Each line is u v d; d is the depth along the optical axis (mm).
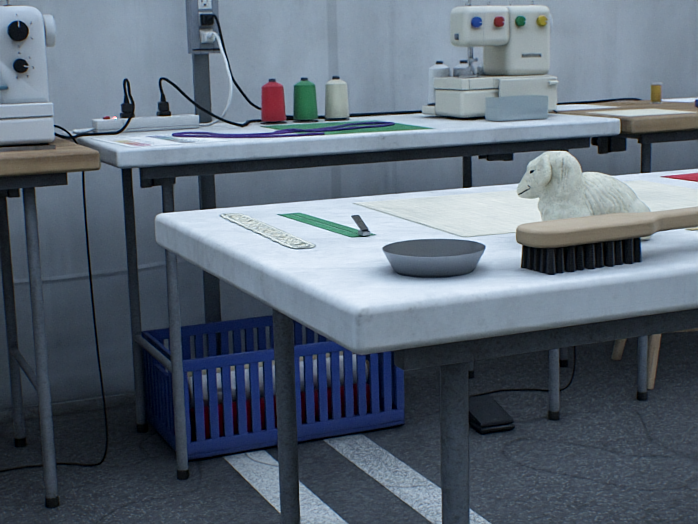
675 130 2909
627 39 3689
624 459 2698
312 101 2989
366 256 1121
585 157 3695
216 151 2454
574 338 1043
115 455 2817
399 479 2611
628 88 3718
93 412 3154
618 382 3294
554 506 2440
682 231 1212
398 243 1074
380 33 3360
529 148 2797
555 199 1140
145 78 3120
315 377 2929
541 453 2752
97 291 3152
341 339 938
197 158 2440
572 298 988
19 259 3058
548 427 2932
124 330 3198
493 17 2893
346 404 2889
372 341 920
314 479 2628
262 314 3349
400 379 2938
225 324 3083
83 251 3121
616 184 1151
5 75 2464
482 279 1000
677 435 2849
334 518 2408
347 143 2568
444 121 2899
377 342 921
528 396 3189
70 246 3105
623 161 3753
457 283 987
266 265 1098
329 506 2473
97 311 3161
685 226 1089
